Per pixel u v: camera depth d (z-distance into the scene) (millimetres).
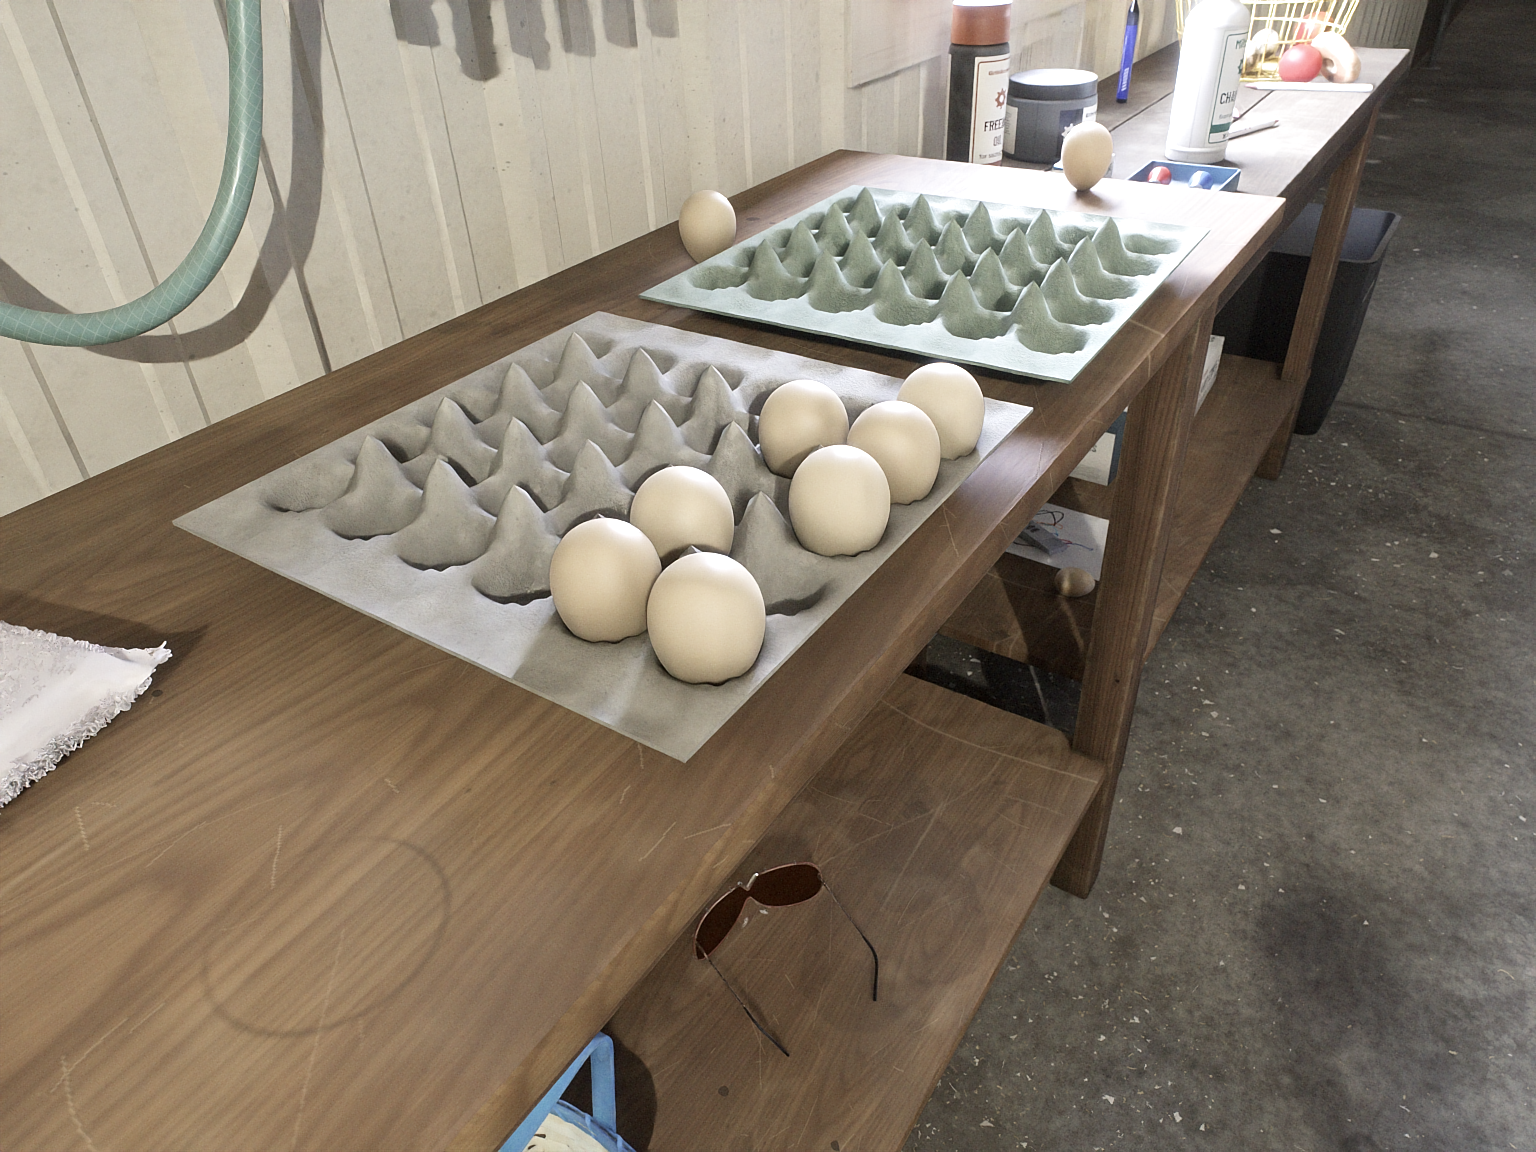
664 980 1025
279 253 640
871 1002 997
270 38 618
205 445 606
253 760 391
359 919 330
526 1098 296
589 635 405
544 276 830
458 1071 287
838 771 1245
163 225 598
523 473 516
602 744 390
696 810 361
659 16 878
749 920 1078
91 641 455
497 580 454
